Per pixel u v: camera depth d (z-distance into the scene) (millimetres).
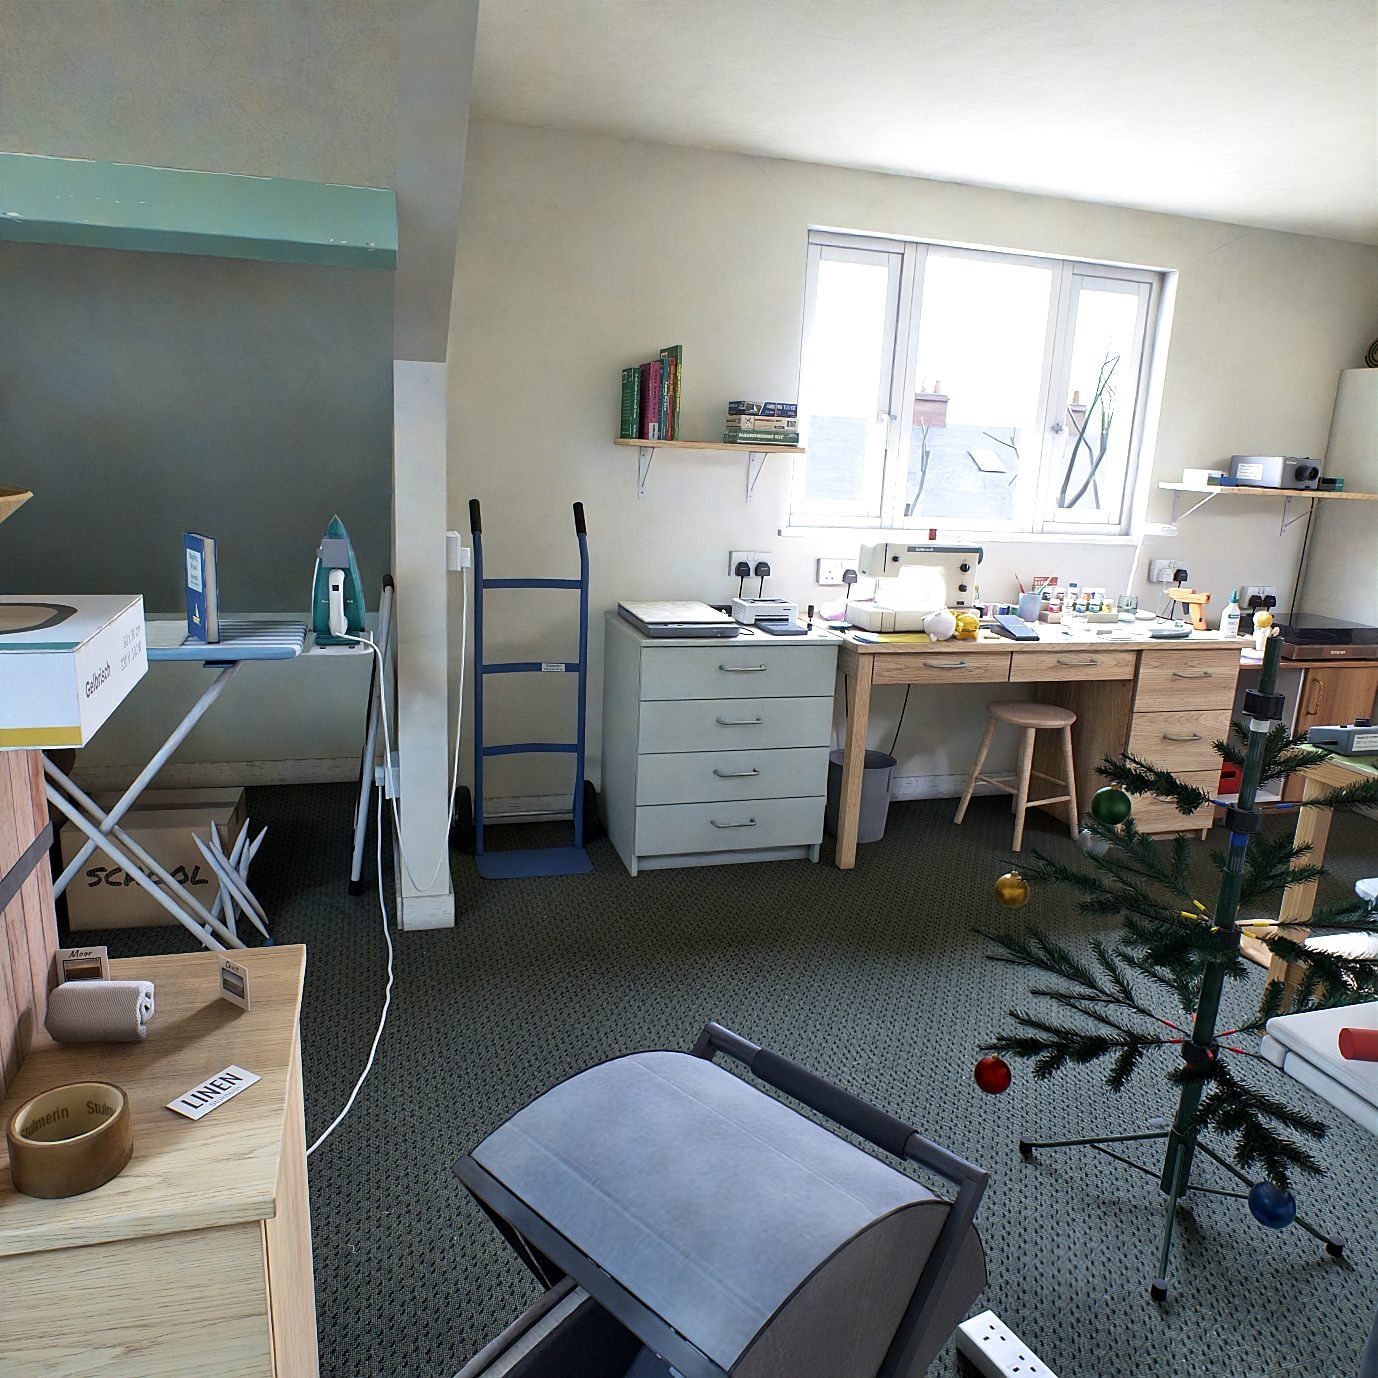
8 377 2313
